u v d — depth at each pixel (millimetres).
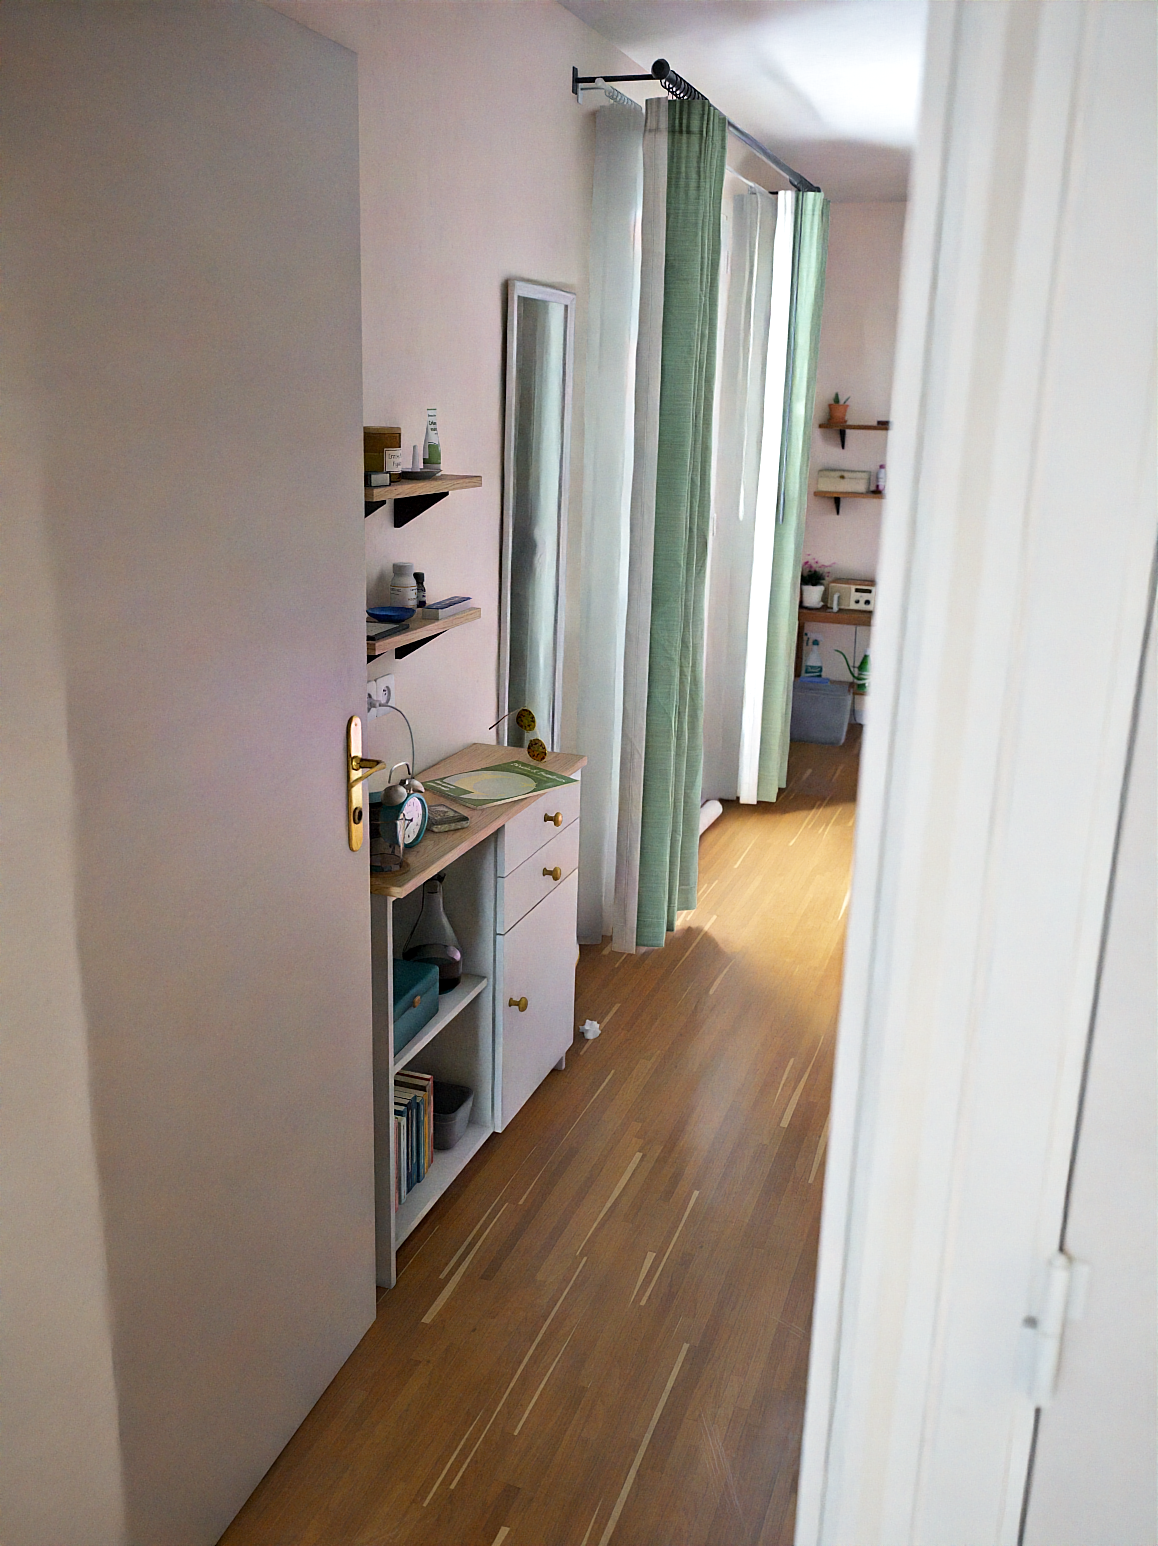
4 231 1287
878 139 4865
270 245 1732
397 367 2707
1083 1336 910
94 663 1484
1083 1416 925
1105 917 870
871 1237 918
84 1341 1599
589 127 3545
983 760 833
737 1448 2175
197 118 1557
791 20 3357
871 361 6606
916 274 773
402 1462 2128
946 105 747
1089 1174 882
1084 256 750
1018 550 797
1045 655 808
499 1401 2262
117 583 1507
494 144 3013
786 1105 3231
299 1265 2122
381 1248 2518
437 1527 2009
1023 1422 940
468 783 2886
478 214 2977
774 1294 2551
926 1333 941
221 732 1743
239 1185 1913
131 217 1464
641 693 3756
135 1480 1737
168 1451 1806
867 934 878
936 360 789
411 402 2781
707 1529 2019
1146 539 778
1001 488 792
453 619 2734
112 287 1446
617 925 3946
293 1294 2112
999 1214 903
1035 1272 910
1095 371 762
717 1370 2349
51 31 1319
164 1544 1822
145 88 1463
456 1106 2915
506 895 2807
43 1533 1563
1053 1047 864
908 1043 879
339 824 2092
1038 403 775
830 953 4122
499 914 2810
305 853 1996
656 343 3517
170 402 1565
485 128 2961
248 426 1728
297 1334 2141
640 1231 2730
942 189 763
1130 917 833
